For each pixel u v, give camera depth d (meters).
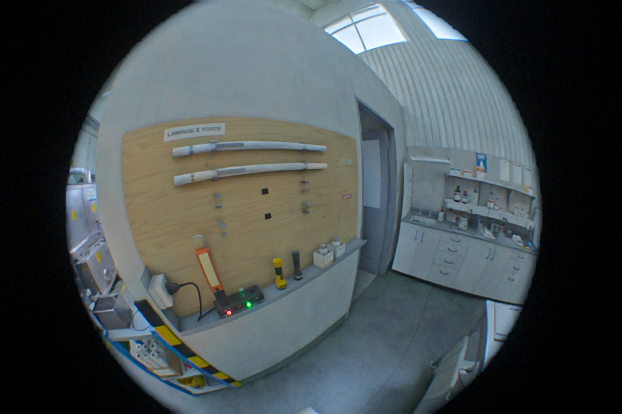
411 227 1.588
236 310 0.415
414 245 1.580
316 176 0.655
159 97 0.191
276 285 0.583
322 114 0.629
